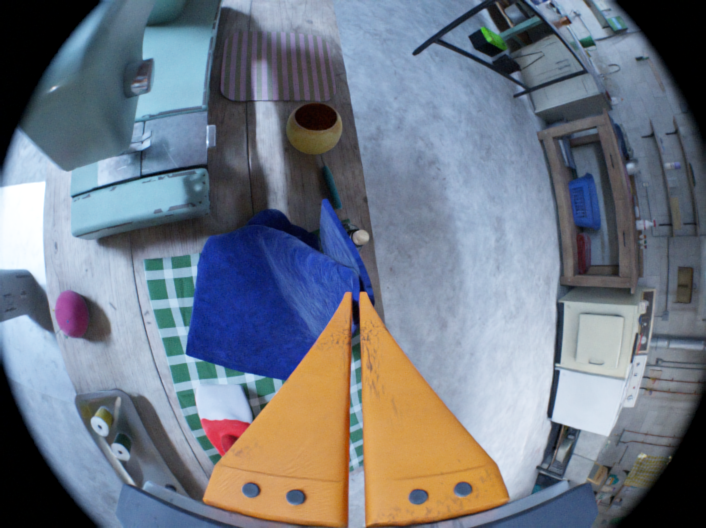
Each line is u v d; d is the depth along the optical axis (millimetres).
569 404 2063
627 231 1541
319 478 53
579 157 2276
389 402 81
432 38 1256
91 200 189
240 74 314
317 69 368
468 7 1879
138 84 102
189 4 207
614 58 1298
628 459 1525
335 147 388
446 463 56
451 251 1518
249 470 53
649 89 1072
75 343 211
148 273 272
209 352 300
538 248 2033
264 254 294
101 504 500
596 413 1736
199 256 304
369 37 1289
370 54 1290
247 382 328
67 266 210
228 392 297
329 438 67
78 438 565
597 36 1325
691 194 1000
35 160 485
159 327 277
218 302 301
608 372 1664
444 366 1505
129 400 232
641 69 1030
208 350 299
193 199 248
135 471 226
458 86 1620
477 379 1658
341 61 390
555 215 2248
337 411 77
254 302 312
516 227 1856
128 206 213
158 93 216
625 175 1449
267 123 340
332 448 63
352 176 400
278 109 347
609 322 1668
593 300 1906
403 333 1366
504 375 1819
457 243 1541
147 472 236
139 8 68
